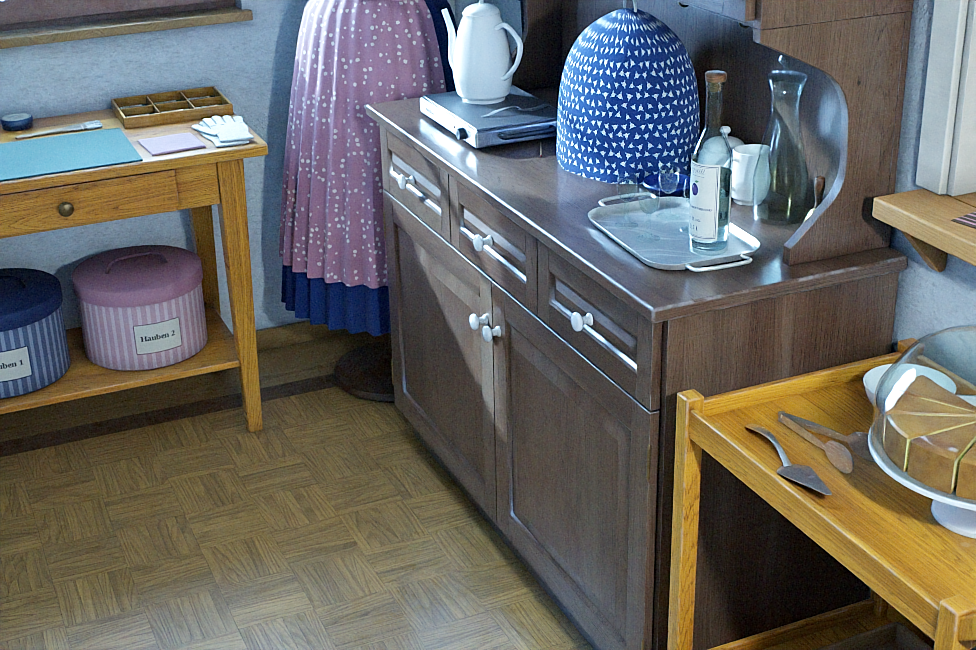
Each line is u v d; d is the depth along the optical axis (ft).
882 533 6.088
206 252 12.380
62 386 11.198
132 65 11.850
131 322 11.241
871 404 7.174
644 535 7.660
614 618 8.257
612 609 8.246
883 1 7.030
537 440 8.826
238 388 12.551
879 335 7.731
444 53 11.166
